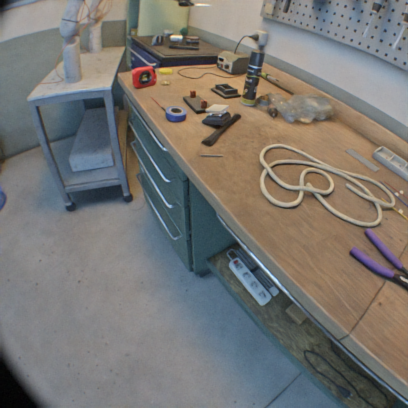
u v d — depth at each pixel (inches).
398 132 31.72
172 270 45.56
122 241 46.44
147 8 48.28
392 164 28.26
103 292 36.65
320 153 26.87
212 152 21.72
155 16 51.47
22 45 36.13
